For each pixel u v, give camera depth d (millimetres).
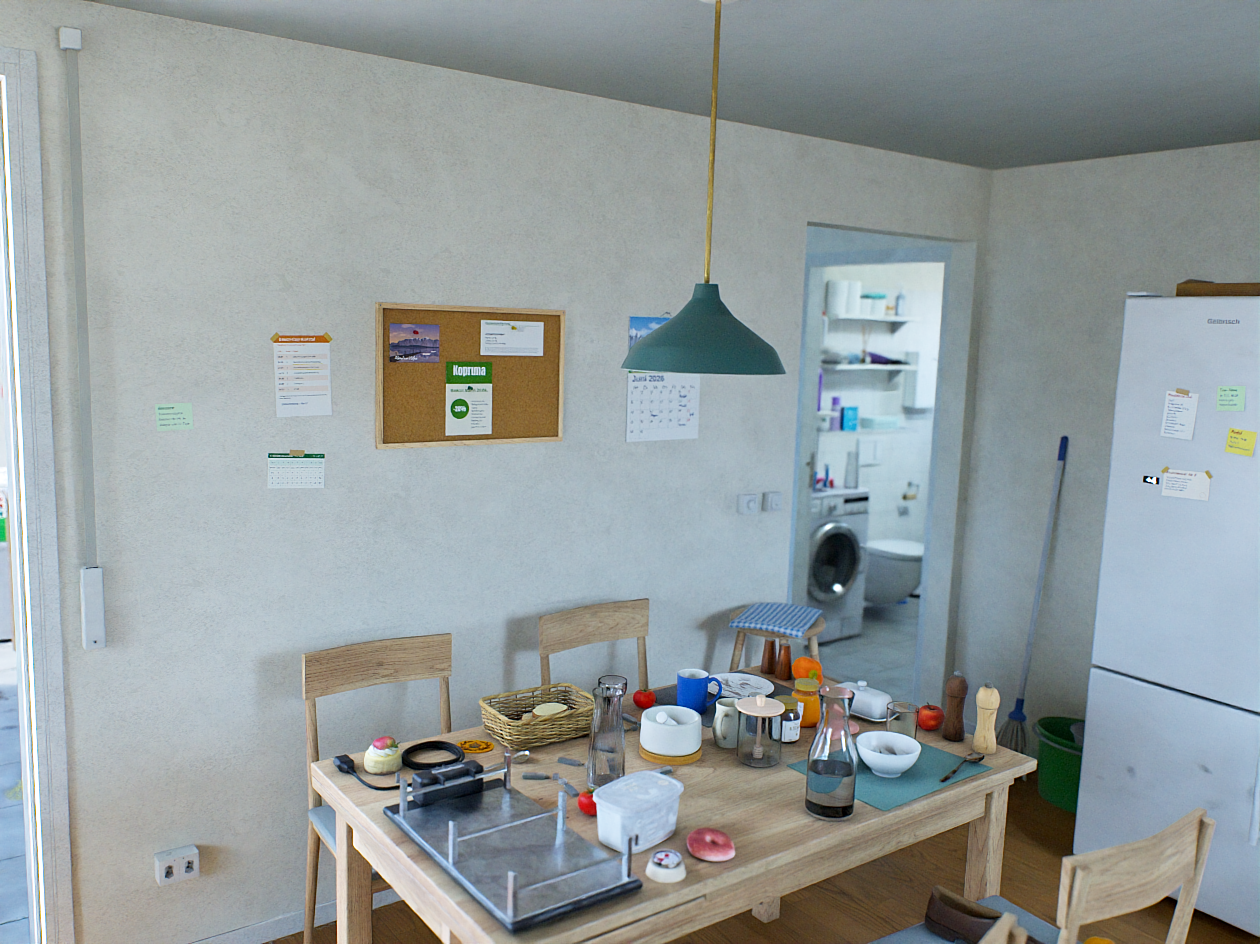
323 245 2772
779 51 2619
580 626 3252
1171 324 3130
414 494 3019
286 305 2736
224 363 2664
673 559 3620
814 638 3630
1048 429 4221
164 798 2717
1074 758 3852
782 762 2384
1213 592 3076
